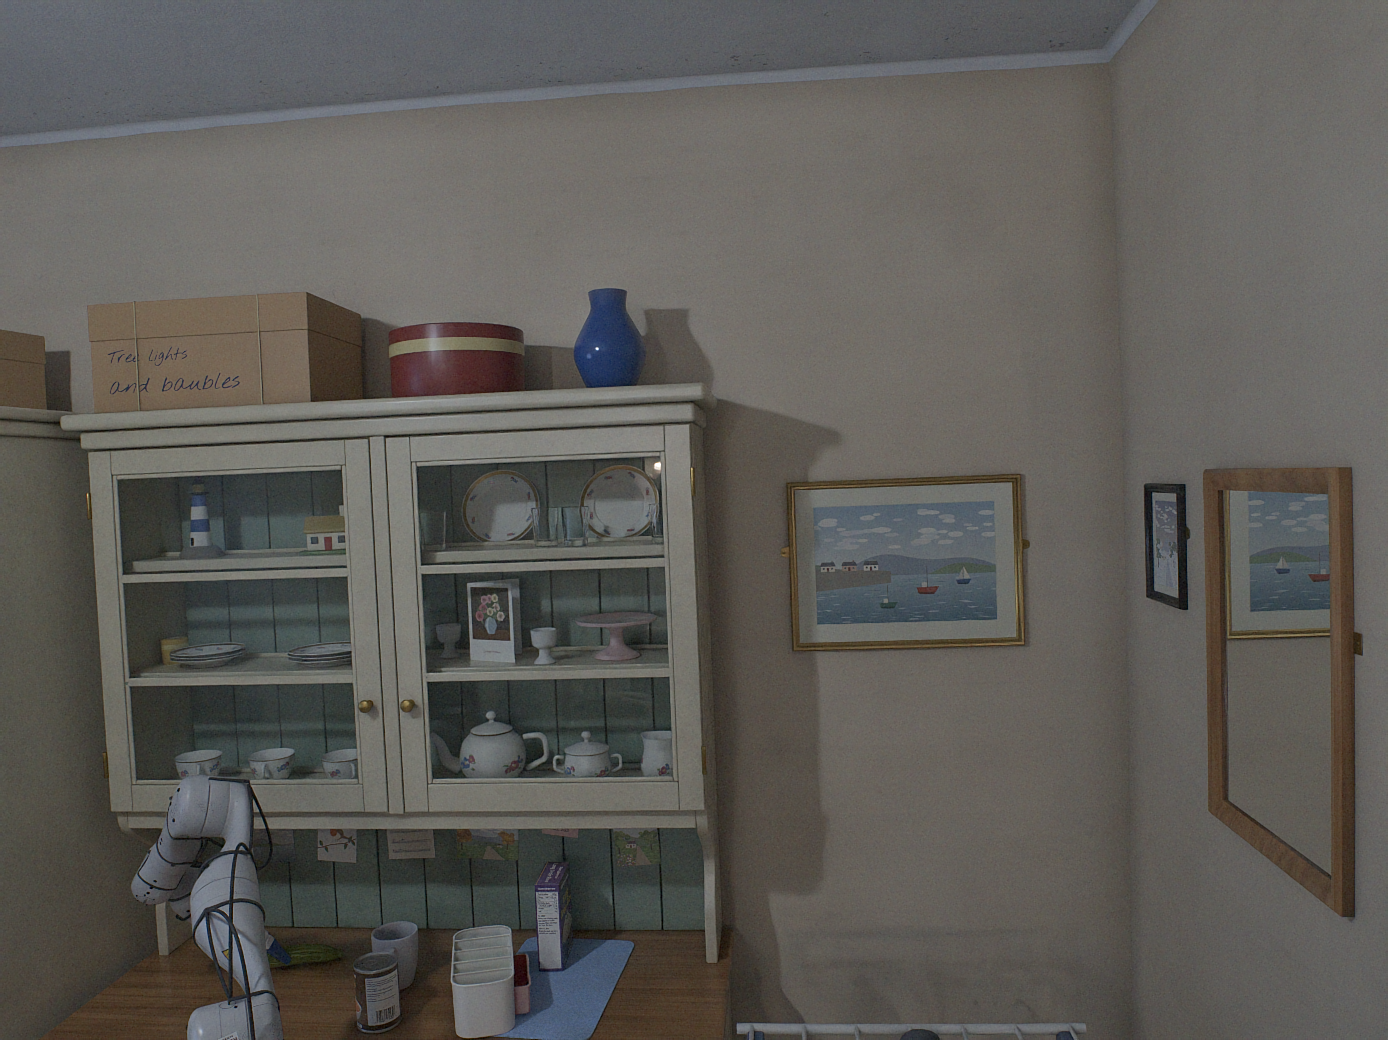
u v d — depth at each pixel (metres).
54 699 1.832
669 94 2.024
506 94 2.049
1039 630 1.999
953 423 1.999
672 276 2.037
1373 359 1.115
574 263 2.054
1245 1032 1.490
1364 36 1.099
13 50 1.736
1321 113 1.197
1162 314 1.736
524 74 1.966
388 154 2.080
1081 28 1.843
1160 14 1.678
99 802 1.941
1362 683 1.160
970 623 2.007
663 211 2.034
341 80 1.952
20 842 1.730
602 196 2.044
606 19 1.743
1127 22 1.816
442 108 2.066
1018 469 1.991
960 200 1.982
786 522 2.036
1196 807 1.660
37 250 2.157
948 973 2.040
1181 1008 1.744
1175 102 1.635
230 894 1.268
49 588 1.831
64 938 1.825
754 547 2.043
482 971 1.707
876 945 2.051
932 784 2.029
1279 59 1.291
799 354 2.021
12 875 1.708
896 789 2.036
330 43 1.785
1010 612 1.999
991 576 2.000
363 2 1.639
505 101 2.054
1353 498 1.167
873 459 2.016
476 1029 1.665
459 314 2.079
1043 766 2.008
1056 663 1.998
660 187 2.033
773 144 2.010
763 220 2.017
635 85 2.027
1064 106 1.957
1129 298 1.896
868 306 2.005
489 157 2.062
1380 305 1.097
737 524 2.044
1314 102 1.212
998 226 1.977
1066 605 1.993
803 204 2.009
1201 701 1.629
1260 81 1.345
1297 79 1.248
